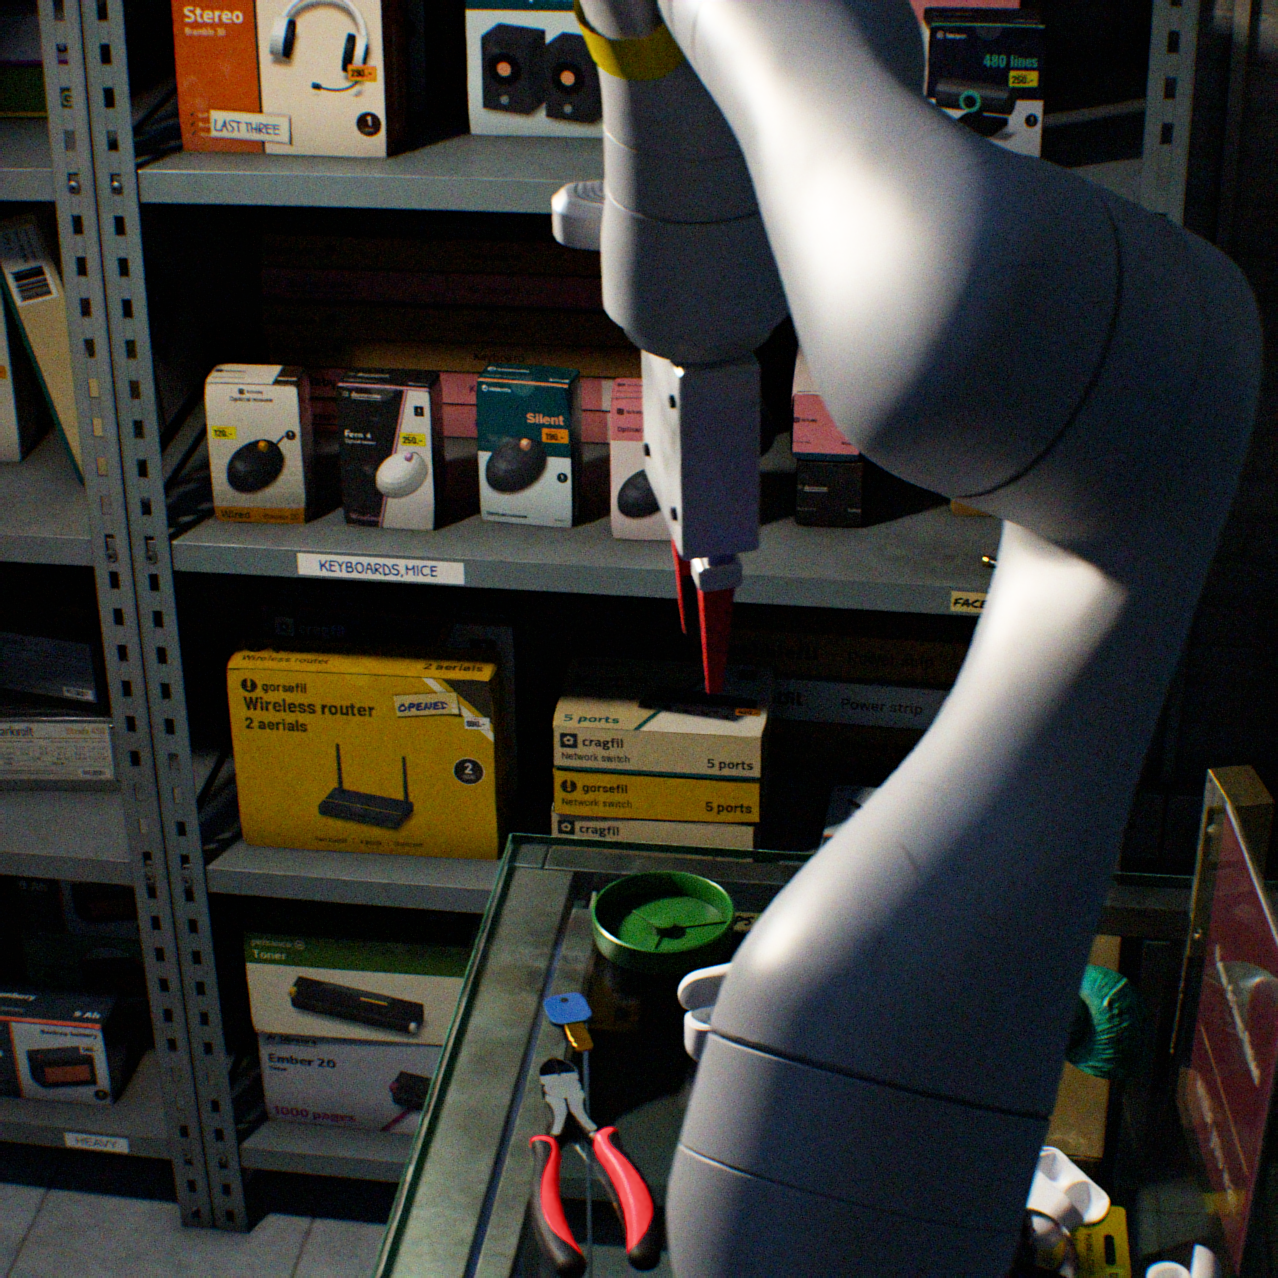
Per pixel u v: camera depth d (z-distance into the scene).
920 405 0.629
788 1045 0.626
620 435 2.226
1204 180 2.450
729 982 0.655
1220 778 1.483
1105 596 0.663
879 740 2.590
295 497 2.292
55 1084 2.666
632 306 0.981
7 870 2.484
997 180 0.631
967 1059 0.620
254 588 2.795
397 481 2.272
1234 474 0.658
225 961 2.906
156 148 2.157
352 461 2.270
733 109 0.772
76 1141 2.649
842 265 0.664
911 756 0.683
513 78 2.144
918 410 0.630
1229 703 2.728
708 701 2.427
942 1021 0.619
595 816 2.440
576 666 2.488
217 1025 2.541
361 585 2.570
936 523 2.306
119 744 2.389
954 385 0.622
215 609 2.830
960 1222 0.621
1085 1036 1.404
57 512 2.332
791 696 2.576
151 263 2.483
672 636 2.774
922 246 0.636
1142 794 2.763
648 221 0.956
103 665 2.508
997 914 0.629
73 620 2.524
